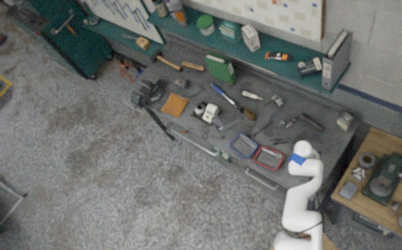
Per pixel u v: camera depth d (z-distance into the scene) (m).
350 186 1.968
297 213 1.295
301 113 2.123
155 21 2.228
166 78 2.624
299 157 1.465
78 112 3.965
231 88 2.410
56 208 3.460
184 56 2.672
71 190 3.506
